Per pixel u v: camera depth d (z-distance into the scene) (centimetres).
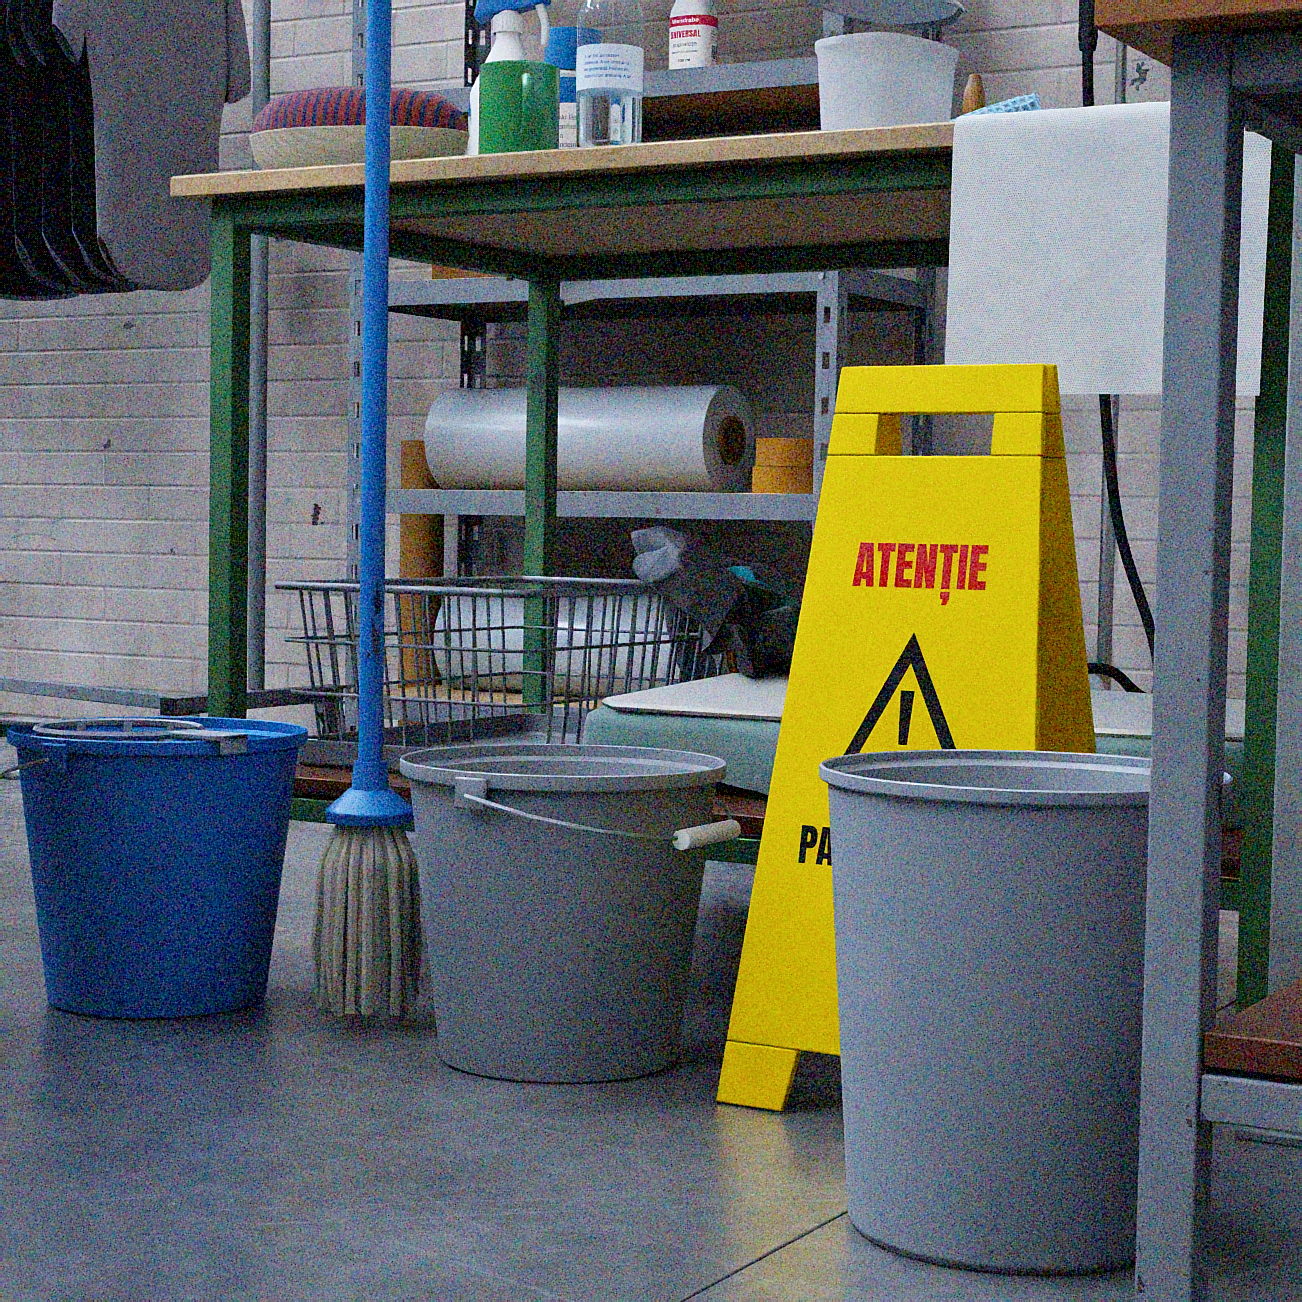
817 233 277.7
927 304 436.6
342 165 244.8
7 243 496.3
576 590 256.7
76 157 462.9
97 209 459.1
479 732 297.3
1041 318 207.9
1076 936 152.4
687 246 293.2
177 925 227.6
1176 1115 124.6
